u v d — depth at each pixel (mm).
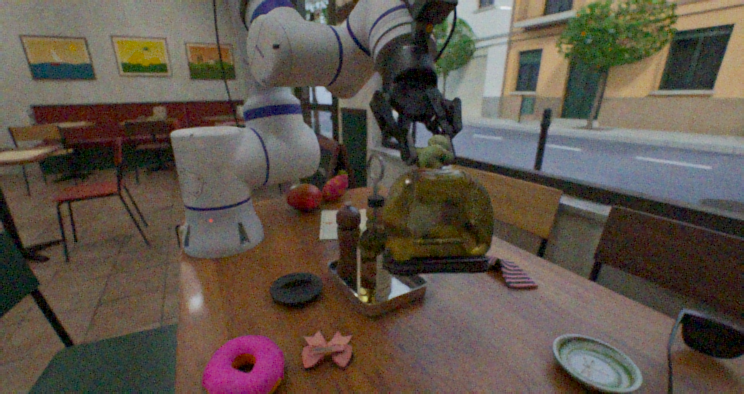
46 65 4817
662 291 881
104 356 859
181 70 5597
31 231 2827
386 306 549
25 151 2282
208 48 5679
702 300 742
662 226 802
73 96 5058
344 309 567
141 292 1924
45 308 857
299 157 855
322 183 1661
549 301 579
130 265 2232
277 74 475
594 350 452
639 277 924
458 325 524
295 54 472
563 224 1095
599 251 916
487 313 551
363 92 2161
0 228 2904
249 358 439
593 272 932
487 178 1270
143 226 2893
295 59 476
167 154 5492
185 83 5678
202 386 422
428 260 385
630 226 856
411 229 385
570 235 1080
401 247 383
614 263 887
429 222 387
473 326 521
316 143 890
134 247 2496
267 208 1071
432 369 442
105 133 5289
